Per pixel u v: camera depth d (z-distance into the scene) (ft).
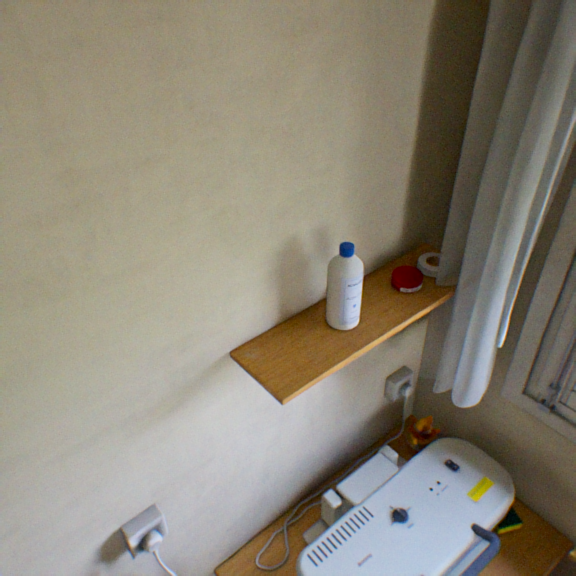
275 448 4.983
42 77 2.334
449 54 3.842
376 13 3.267
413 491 5.240
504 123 3.417
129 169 2.756
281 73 3.046
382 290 4.376
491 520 5.062
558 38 3.024
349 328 4.038
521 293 4.672
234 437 4.487
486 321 4.576
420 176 4.331
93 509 3.839
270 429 4.774
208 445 4.315
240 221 3.378
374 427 6.106
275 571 5.286
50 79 2.355
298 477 5.537
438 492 5.231
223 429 4.337
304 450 5.346
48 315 2.879
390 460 5.558
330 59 3.213
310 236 3.858
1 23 2.171
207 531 4.927
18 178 2.463
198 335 3.639
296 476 5.499
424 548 4.860
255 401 4.427
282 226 3.632
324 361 3.822
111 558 4.236
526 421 5.255
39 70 2.316
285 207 3.563
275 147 3.268
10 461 3.200
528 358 4.860
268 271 3.762
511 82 3.272
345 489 5.276
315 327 4.076
